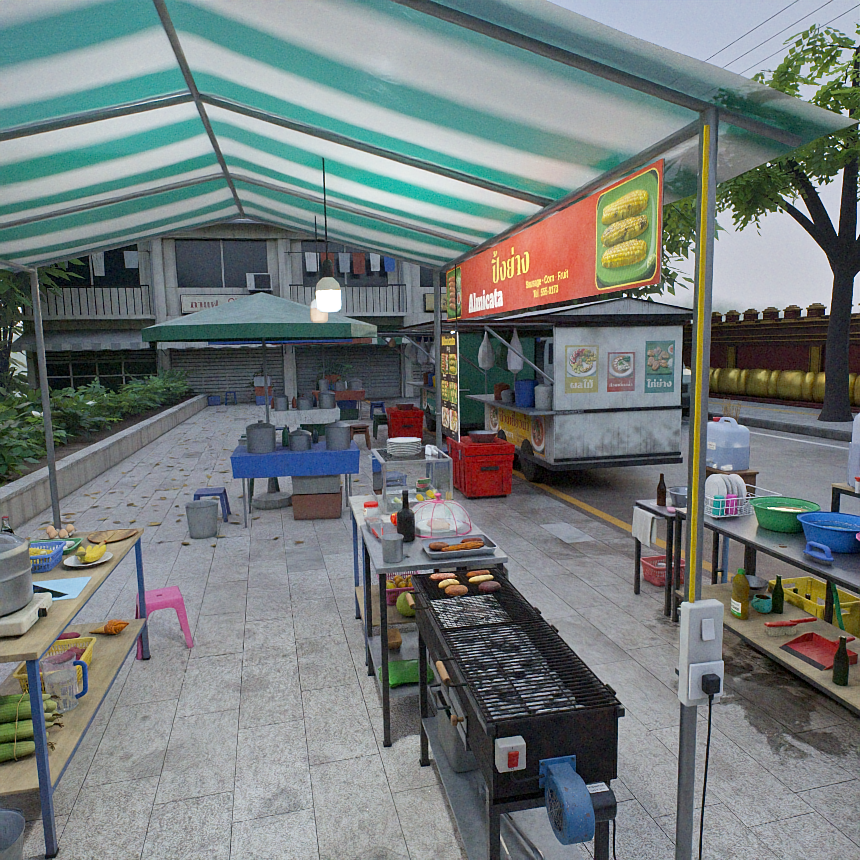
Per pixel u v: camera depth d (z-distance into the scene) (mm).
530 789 1611
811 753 2668
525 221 2394
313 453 6212
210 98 1967
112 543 3268
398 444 3647
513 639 2001
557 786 1528
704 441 1420
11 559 2209
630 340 7222
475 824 2025
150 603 3647
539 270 2356
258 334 5715
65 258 3556
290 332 5881
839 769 2565
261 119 2008
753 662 3431
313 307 3244
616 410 7274
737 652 3545
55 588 2646
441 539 2936
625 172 1693
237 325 5731
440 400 4067
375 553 2836
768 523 3385
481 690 1872
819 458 9233
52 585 2682
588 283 1970
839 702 2736
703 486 1434
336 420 6410
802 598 3611
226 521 6470
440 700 2397
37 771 2272
